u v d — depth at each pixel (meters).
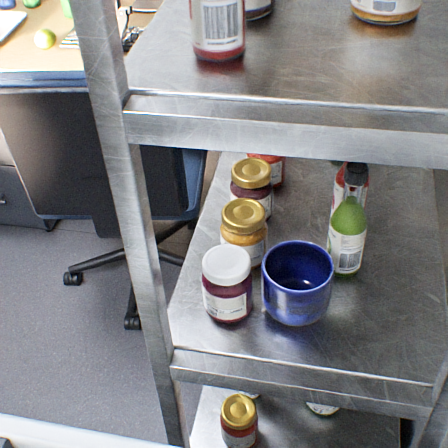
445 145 0.401
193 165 1.697
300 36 0.510
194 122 0.433
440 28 0.506
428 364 0.657
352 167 0.659
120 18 1.549
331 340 0.689
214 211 0.873
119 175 0.488
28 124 1.301
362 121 0.413
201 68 0.476
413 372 0.651
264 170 0.804
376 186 0.895
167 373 0.693
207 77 0.465
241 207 0.749
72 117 1.277
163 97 0.453
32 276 2.033
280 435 0.971
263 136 0.429
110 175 0.490
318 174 0.925
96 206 1.465
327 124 0.412
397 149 0.411
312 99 0.431
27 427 0.600
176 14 0.560
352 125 0.409
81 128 1.299
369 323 0.704
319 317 0.695
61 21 1.853
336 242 0.720
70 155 1.363
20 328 1.865
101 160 1.368
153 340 0.650
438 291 0.735
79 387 1.691
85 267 1.940
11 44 1.747
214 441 0.970
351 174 0.654
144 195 0.519
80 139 1.324
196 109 0.437
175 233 2.155
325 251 0.693
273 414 1.000
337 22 0.527
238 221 0.729
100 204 1.459
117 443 0.582
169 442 0.821
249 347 0.688
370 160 0.423
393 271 0.764
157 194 1.441
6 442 0.590
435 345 0.676
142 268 0.566
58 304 1.931
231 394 1.033
